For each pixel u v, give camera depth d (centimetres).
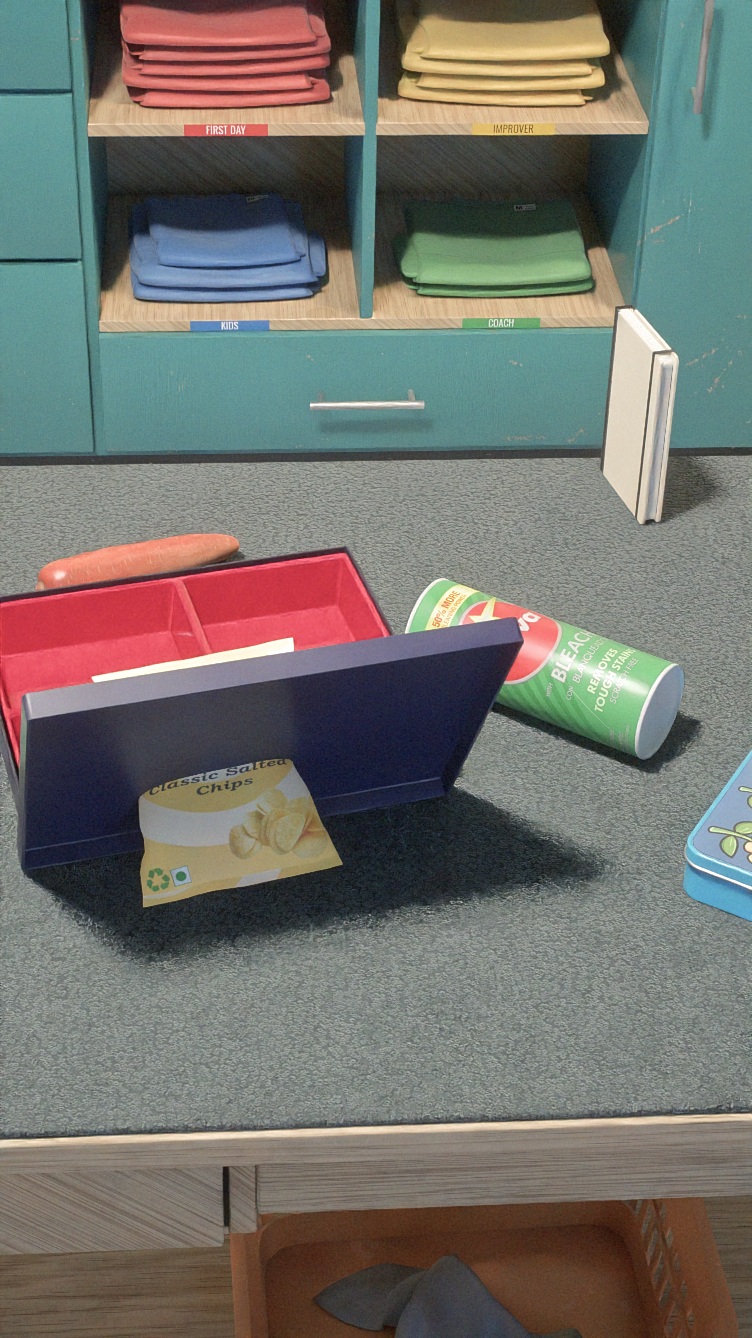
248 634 151.1
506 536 163.4
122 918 128.4
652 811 137.6
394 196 334.1
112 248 316.8
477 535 163.4
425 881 131.7
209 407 305.3
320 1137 116.1
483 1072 119.1
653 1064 119.9
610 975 125.5
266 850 127.4
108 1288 172.3
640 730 138.1
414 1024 121.9
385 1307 170.1
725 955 127.1
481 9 300.3
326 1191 124.8
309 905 129.7
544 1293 172.5
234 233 310.1
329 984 124.4
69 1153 115.6
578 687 139.6
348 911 129.4
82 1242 123.3
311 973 125.0
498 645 118.3
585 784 139.6
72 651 149.0
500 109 288.7
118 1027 121.2
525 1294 172.3
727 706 146.8
